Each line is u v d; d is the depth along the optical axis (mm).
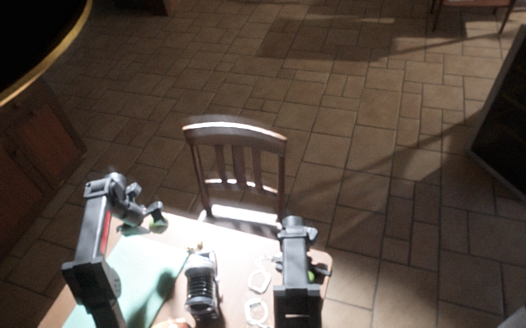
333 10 3660
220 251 1207
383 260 1905
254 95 2914
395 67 2948
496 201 2053
